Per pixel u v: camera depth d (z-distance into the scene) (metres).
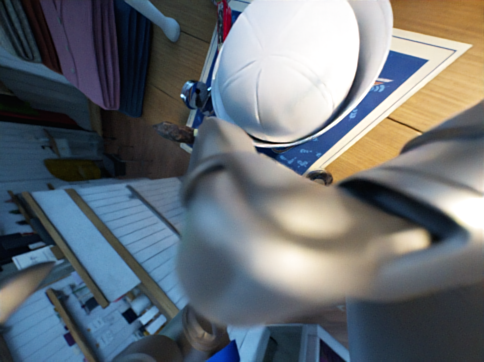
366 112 0.192
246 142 0.083
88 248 0.730
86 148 2.473
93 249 0.735
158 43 0.319
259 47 0.112
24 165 2.120
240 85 0.136
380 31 0.122
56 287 1.524
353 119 0.201
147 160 1.891
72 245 0.711
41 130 1.950
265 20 0.105
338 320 1.321
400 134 0.183
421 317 0.089
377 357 0.090
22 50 0.362
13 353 1.149
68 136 2.187
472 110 0.052
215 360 0.126
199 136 0.085
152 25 0.310
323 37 0.101
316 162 0.244
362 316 0.119
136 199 1.128
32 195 0.813
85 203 0.911
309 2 0.096
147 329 0.680
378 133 0.193
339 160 0.227
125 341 1.439
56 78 1.087
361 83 0.156
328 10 0.097
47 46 0.385
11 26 0.333
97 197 0.994
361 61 0.155
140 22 0.297
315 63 0.109
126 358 0.102
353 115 0.199
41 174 2.345
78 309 1.471
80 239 0.745
